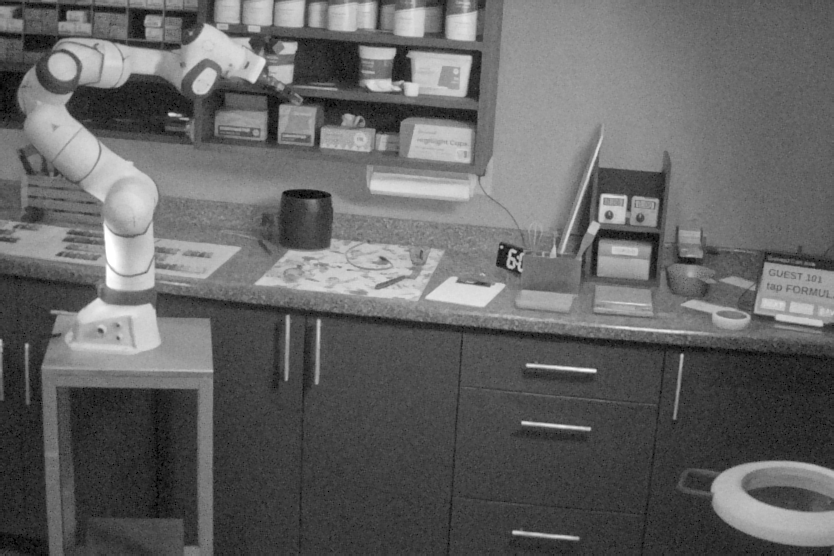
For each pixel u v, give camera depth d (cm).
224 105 361.6
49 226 357.6
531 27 361.6
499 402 317.8
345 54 366.4
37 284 323.8
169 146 376.5
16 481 334.3
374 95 338.0
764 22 355.6
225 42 307.3
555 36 361.4
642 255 346.0
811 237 364.4
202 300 320.3
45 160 373.3
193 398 325.0
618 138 364.6
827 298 315.2
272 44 314.9
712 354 311.1
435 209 372.6
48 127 273.7
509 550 324.4
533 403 317.1
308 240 354.2
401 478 323.6
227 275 326.1
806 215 363.5
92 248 335.6
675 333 308.0
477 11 336.3
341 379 320.5
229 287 316.4
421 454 322.0
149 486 330.6
